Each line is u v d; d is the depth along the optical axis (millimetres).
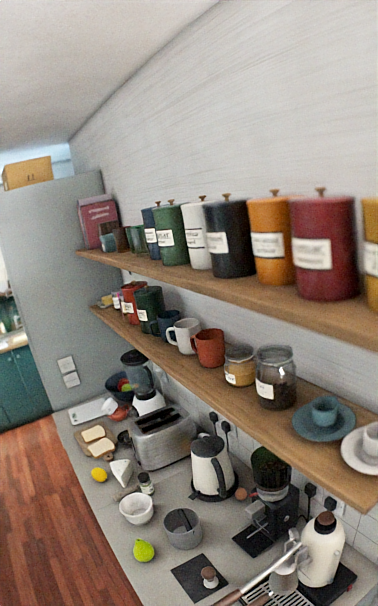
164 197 1248
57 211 1693
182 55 857
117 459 1485
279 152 716
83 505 2294
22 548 1908
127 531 1096
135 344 1305
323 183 648
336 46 480
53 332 1829
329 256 498
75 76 1020
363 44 436
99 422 1747
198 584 857
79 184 1713
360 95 492
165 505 1198
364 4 390
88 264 1843
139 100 1164
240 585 835
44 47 732
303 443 670
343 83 509
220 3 648
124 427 1710
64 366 1888
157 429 1357
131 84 1173
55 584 1641
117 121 1388
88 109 1493
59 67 902
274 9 542
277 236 609
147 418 1446
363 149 537
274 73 629
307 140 638
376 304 455
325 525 682
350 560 824
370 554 796
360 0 391
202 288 739
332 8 442
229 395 889
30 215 1628
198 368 1050
